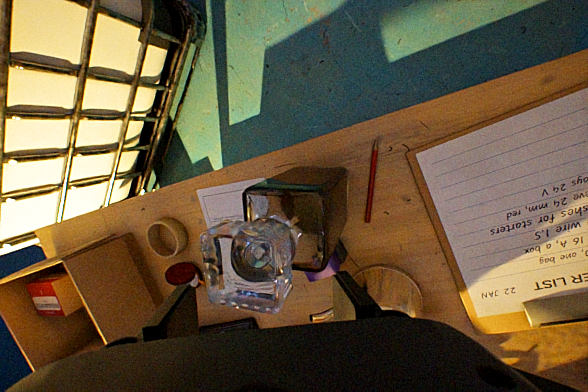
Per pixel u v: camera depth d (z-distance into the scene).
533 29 0.946
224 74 1.337
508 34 0.969
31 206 1.065
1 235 1.027
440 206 0.395
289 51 1.215
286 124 1.303
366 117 1.185
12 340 2.743
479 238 0.389
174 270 0.545
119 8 0.948
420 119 0.379
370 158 0.413
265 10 1.203
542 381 0.072
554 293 0.377
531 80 0.332
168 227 0.535
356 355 0.053
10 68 0.785
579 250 0.356
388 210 0.424
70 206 1.220
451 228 0.397
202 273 0.579
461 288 0.416
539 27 0.939
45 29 0.804
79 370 0.053
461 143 0.367
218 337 0.061
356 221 0.445
